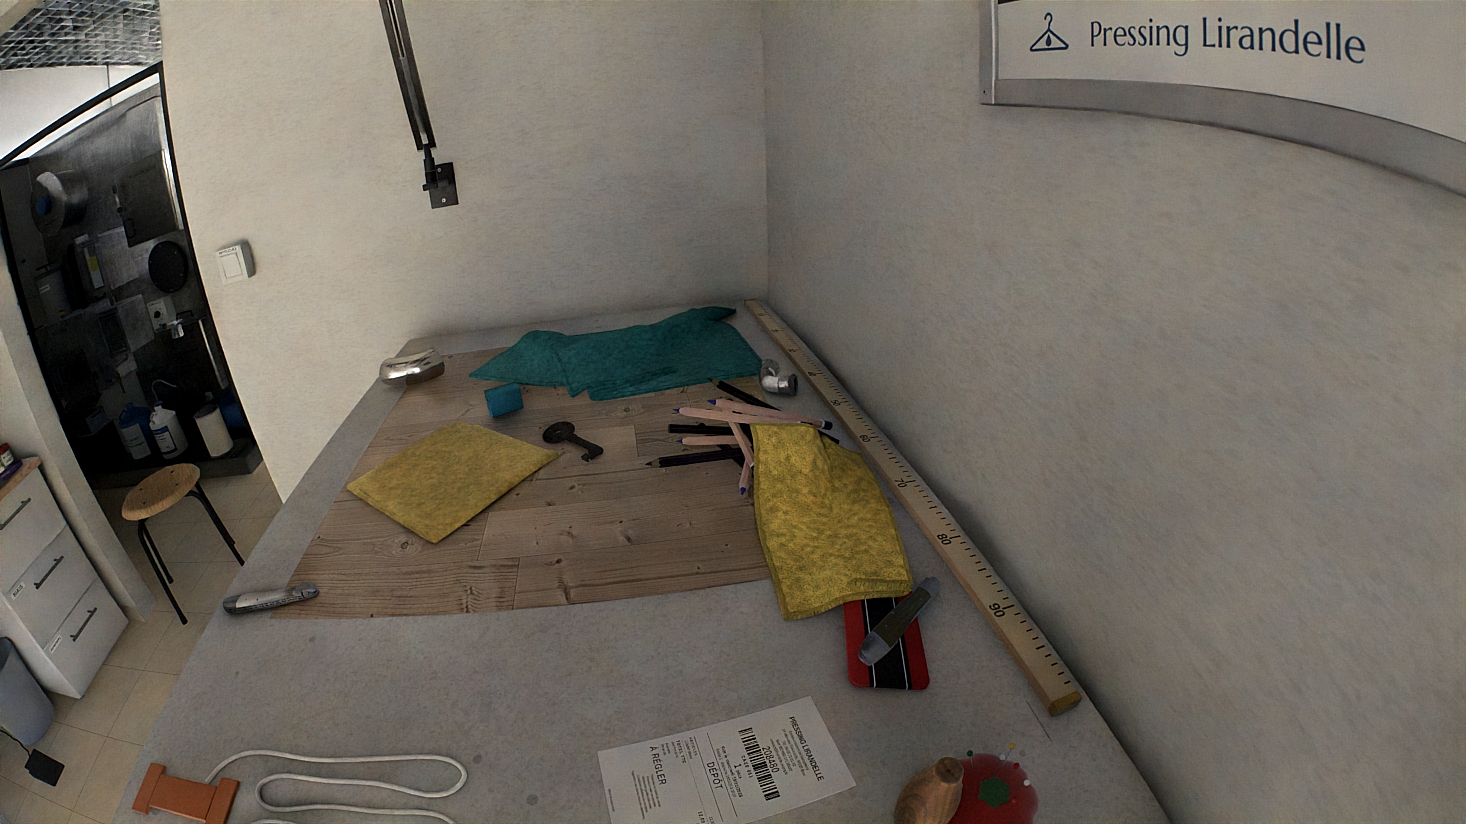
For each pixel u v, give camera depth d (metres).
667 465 0.610
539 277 1.173
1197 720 0.240
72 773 0.841
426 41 0.908
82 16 1.485
